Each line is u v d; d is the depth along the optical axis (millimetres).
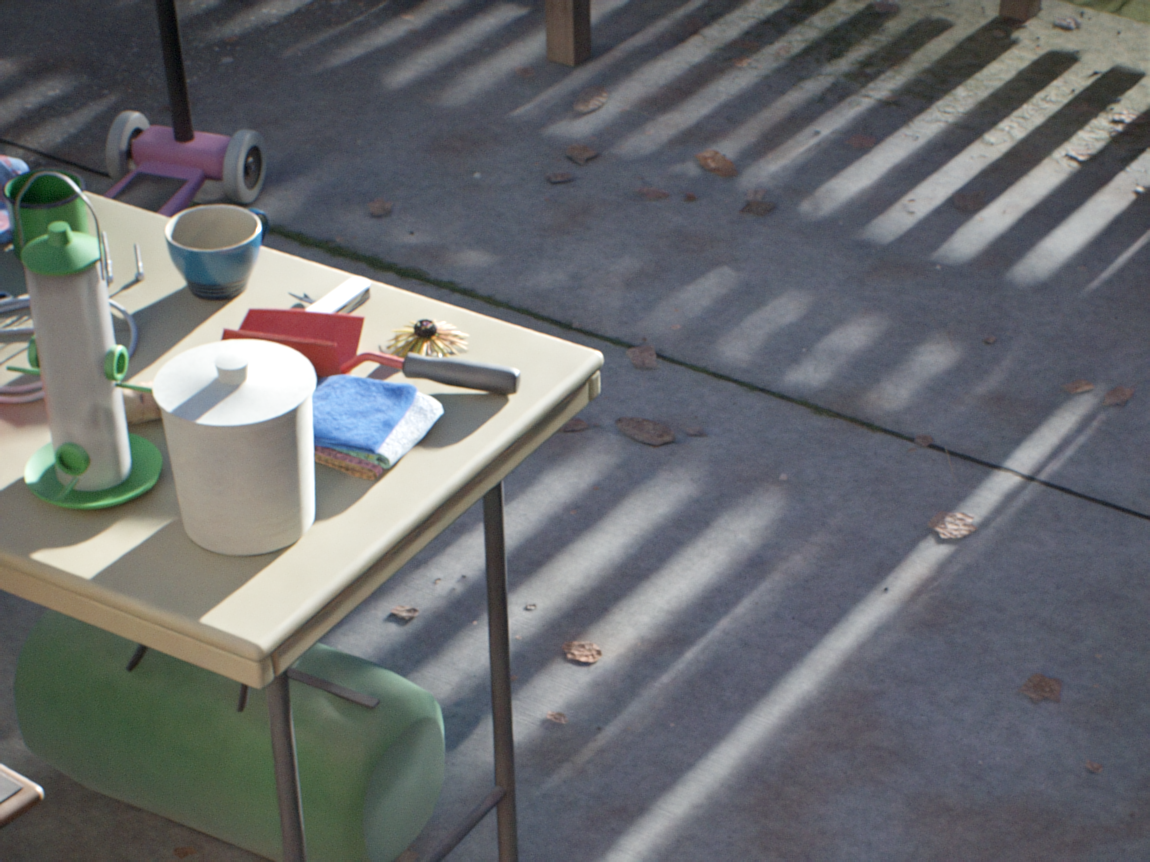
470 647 3725
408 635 3744
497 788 3225
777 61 5083
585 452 4088
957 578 3852
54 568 2631
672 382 4237
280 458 2584
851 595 3820
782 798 3490
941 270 4503
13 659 3698
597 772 3527
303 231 4588
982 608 3799
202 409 2553
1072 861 3402
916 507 3984
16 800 2783
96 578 2617
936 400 4203
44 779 3509
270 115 4907
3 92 4972
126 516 2696
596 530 3935
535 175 4741
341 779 3207
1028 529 3944
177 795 3329
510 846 3284
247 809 3278
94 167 4756
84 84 4998
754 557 3887
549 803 3480
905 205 4669
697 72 5047
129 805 3472
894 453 4091
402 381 2886
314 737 3223
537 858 3400
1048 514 3973
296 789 2803
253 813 3277
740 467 4060
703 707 3629
